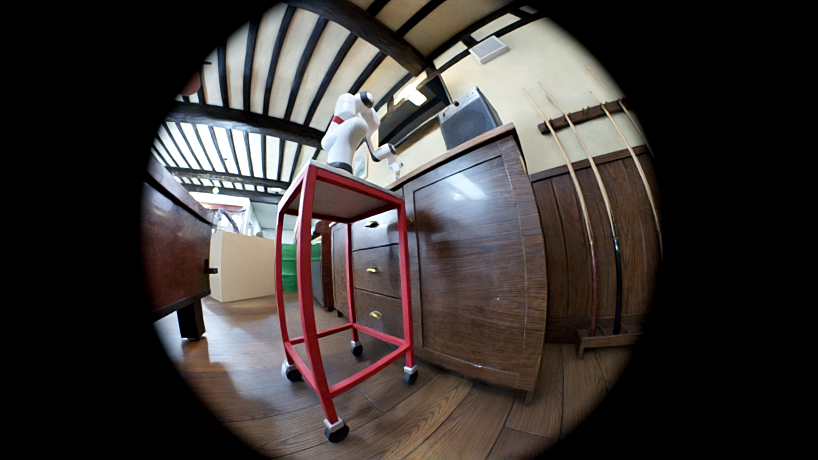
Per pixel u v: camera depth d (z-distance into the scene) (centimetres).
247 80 97.4
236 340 56.5
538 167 62.8
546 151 58.4
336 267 128.7
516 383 27.4
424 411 32.3
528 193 33.1
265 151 252.1
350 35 89.7
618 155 28.3
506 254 37.6
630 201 26.9
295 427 20.3
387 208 62.5
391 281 71.8
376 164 183.5
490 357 35.8
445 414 29.9
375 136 194.1
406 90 151.8
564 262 52.7
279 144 244.8
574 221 49.9
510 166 36.5
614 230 31.0
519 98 64.5
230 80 83.9
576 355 32.9
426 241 59.1
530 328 29.3
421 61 117.1
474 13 60.7
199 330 41.1
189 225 39.6
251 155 249.1
